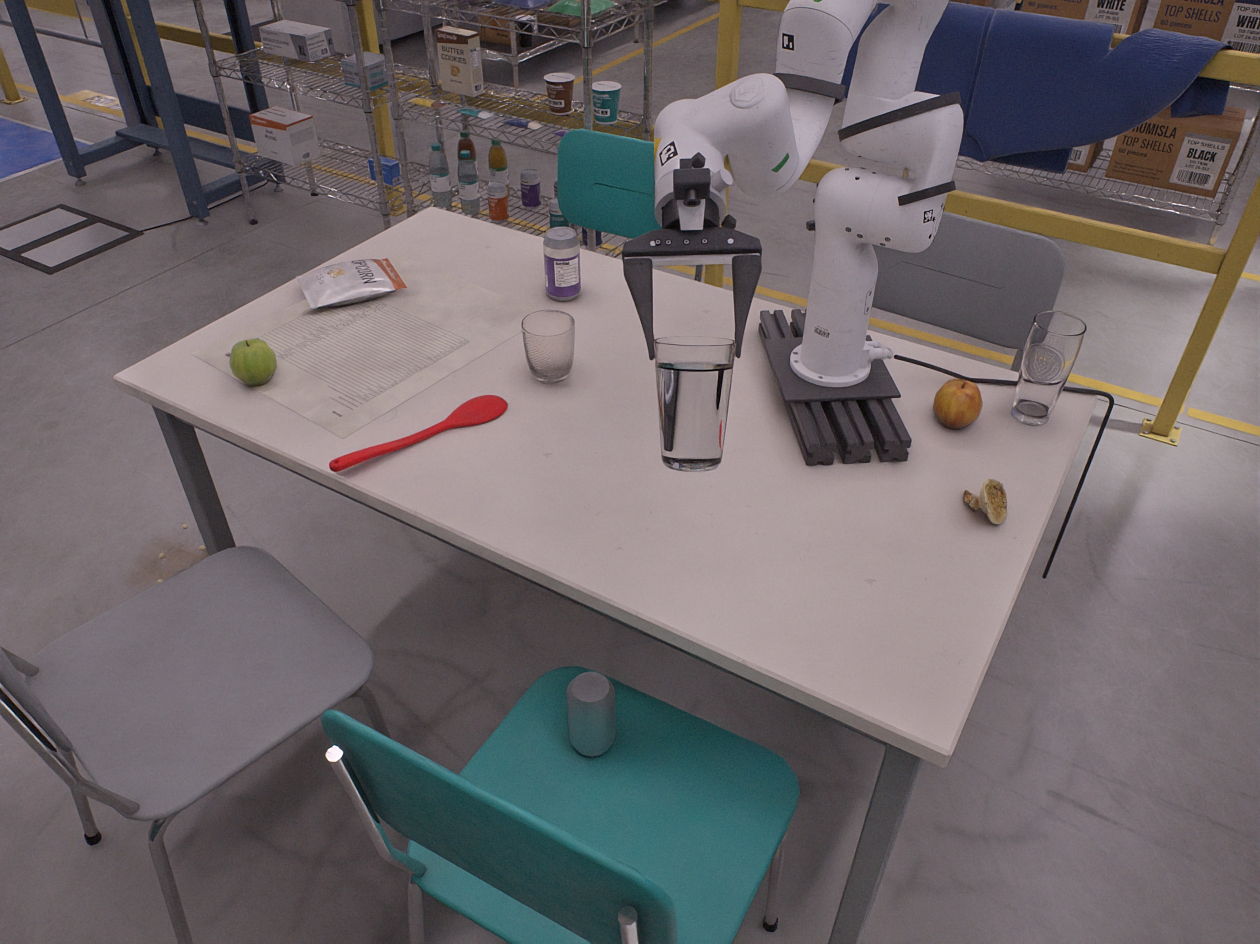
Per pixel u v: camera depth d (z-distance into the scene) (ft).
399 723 6.353
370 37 11.226
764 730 6.327
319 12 17.260
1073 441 4.740
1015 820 5.824
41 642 6.872
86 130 14.952
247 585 5.270
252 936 5.253
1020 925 5.323
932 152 4.042
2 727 6.303
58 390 9.358
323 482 4.578
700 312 5.707
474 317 5.642
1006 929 5.306
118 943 5.215
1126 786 6.008
